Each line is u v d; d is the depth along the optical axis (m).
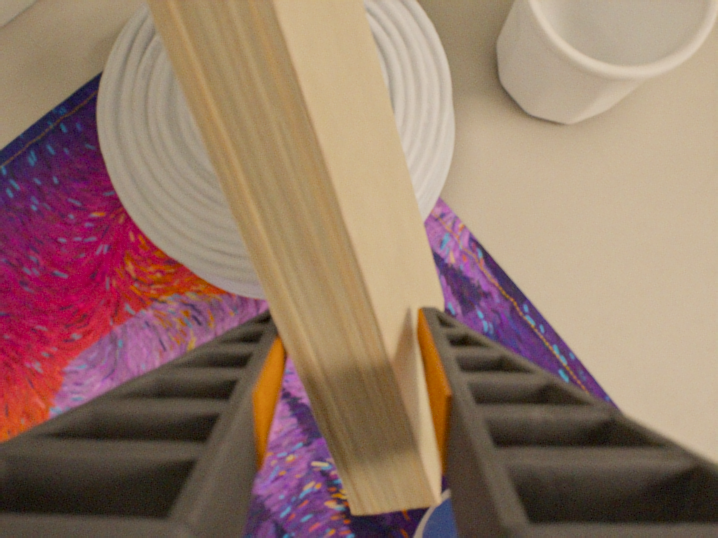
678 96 0.309
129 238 0.296
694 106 0.308
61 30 0.310
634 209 0.302
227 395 0.100
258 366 0.103
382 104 0.178
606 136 0.306
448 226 0.298
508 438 0.087
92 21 0.311
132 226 0.297
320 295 0.112
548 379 0.100
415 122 0.246
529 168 0.304
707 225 0.301
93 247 0.296
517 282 0.297
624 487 0.075
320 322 0.115
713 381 0.292
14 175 0.300
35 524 0.059
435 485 0.132
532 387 0.099
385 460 0.128
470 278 0.296
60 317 0.292
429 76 0.249
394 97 0.245
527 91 0.284
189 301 0.292
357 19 0.165
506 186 0.303
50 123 0.302
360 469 0.131
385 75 0.249
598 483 0.074
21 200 0.299
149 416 0.086
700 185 0.303
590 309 0.296
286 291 0.113
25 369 0.289
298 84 0.094
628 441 0.084
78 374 0.289
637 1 0.277
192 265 0.242
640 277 0.298
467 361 0.112
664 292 0.297
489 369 0.113
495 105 0.307
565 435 0.087
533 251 0.299
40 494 0.075
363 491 0.134
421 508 0.283
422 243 0.201
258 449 0.098
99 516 0.076
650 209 0.302
